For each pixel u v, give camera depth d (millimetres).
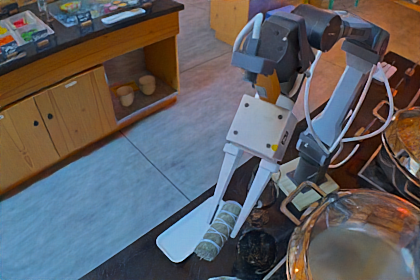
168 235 676
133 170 1942
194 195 1807
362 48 559
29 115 1552
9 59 1323
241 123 389
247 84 2712
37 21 1826
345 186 791
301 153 730
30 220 1621
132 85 2408
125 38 1747
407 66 1347
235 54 292
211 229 392
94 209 1708
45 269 1406
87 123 1884
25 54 1345
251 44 297
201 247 367
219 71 2873
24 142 1611
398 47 3566
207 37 3459
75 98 1721
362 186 790
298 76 365
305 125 980
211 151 2082
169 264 628
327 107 666
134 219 1671
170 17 1893
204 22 3819
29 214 1652
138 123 2291
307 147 695
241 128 388
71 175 1894
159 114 2374
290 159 866
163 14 1807
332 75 2891
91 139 1977
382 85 1192
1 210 1655
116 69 2416
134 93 2363
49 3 2024
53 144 1774
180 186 1855
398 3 5328
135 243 663
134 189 1829
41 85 1517
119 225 1637
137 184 1858
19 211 1662
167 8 1807
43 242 1523
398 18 4536
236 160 415
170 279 603
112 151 2066
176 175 1919
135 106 2236
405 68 1329
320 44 364
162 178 1899
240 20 3017
